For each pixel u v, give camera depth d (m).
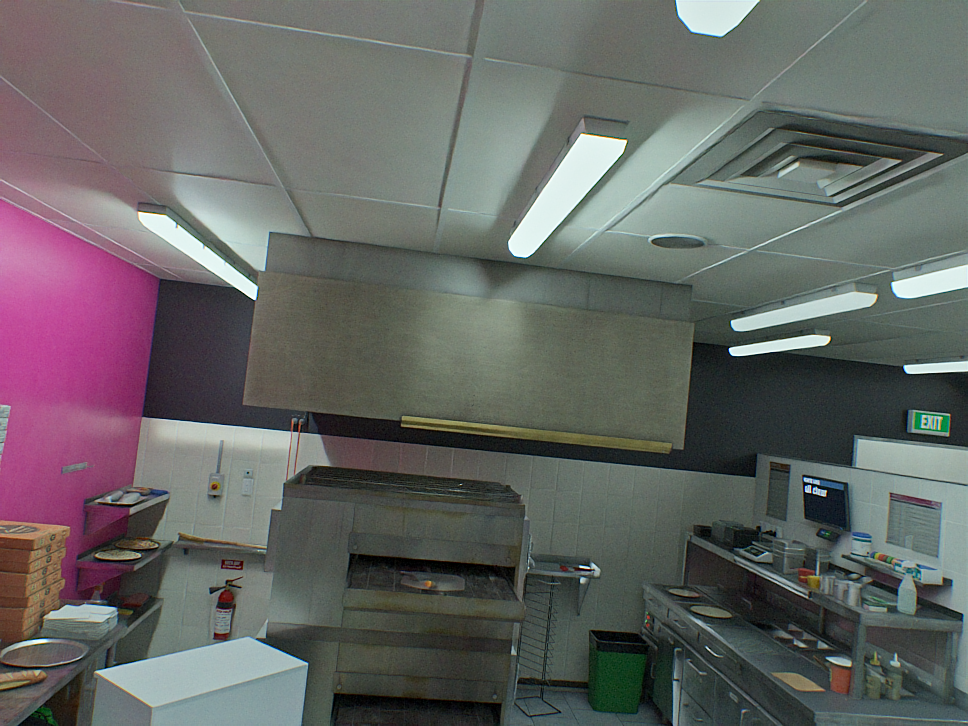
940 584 3.765
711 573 5.870
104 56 1.689
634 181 2.173
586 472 5.792
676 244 2.804
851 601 3.761
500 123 1.840
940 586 3.852
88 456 4.565
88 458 4.568
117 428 4.985
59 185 2.962
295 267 3.423
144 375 5.390
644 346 3.574
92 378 4.497
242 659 3.305
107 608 3.520
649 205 2.395
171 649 5.387
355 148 2.141
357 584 3.562
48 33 1.601
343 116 1.903
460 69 1.567
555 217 2.300
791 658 4.152
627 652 5.378
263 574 5.483
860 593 3.768
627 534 5.807
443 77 1.614
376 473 4.560
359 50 1.528
